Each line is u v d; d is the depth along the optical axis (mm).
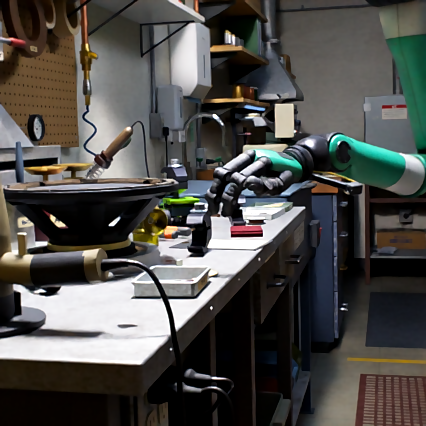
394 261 6062
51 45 2153
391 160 1433
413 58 1487
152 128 3145
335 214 3779
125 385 738
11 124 1684
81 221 1195
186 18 2916
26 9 2004
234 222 1705
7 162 1808
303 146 1315
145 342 804
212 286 1092
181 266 1137
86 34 2347
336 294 3818
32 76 2036
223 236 1625
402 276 5836
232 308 1589
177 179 1761
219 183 1172
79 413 774
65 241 1241
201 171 3939
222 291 1095
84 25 2342
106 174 2659
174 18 2908
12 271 861
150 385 760
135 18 2881
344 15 5963
